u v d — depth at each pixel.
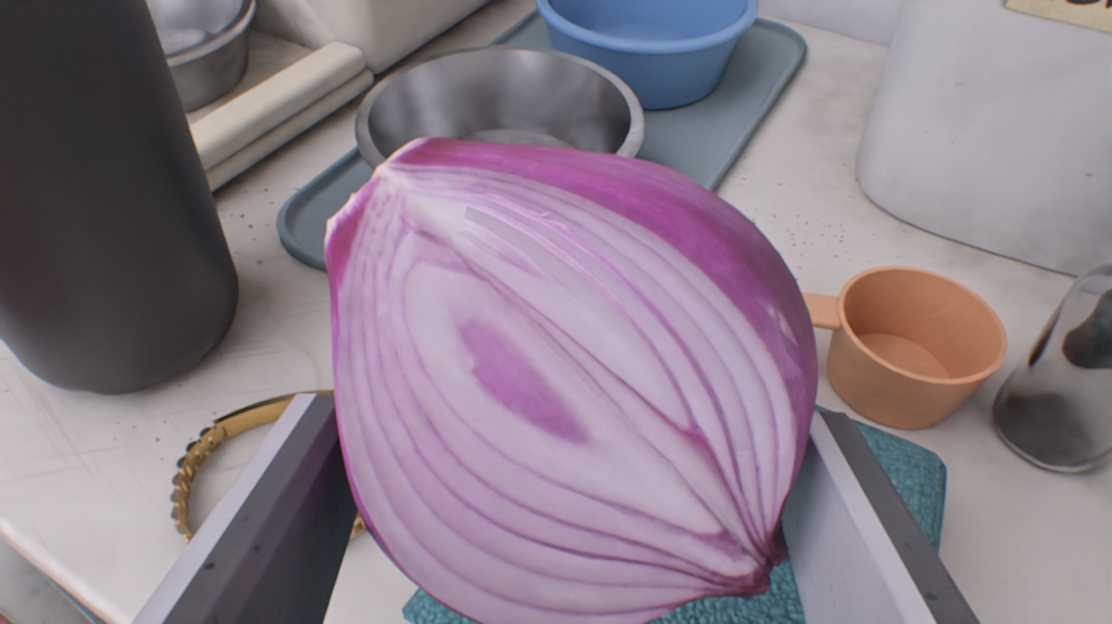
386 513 0.099
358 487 0.099
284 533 0.093
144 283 0.252
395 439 0.103
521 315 0.111
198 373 0.298
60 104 0.204
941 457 0.276
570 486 0.107
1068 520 0.259
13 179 0.209
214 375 0.297
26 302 0.239
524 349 0.110
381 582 0.241
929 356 0.305
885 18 0.505
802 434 0.097
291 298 0.327
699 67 0.408
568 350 0.110
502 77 0.389
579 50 0.408
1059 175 0.315
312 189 0.369
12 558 0.685
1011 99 0.305
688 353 0.096
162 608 0.079
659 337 0.097
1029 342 0.315
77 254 0.232
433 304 0.108
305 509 0.100
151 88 0.230
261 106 0.377
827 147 0.411
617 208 0.091
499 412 0.107
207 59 0.381
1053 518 0.260
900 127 0.345
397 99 0.364
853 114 0.434
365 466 0.100
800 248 0.354
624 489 0.109
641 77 0.406
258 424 0.280
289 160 0.396
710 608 0.212
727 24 0.449
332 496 0.111
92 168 0.219
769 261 0.098
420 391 0.105
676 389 0.101
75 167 0.216
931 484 0.220
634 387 0.106
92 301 0.245
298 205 0.363
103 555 0.246
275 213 0.366
